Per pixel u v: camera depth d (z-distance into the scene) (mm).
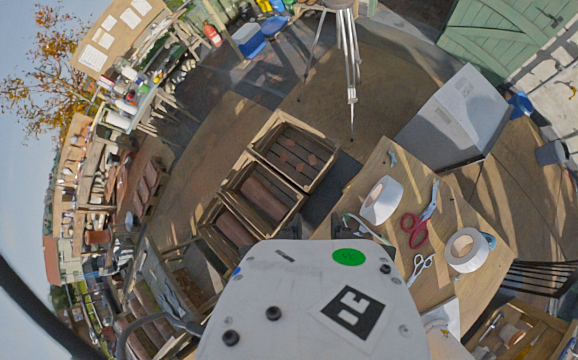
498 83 696
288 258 85
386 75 1207
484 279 198
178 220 1563
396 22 1272
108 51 1143
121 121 962
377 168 359
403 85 1144
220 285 972
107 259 2170
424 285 265
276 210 1191
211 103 1746
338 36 612
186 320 564
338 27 559
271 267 77
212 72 1903
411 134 866
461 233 238
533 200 497
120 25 1038
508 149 698
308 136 1226
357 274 63
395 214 328
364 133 1186
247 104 1561
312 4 1345
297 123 1113
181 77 2083
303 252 90
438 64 1058
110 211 2099
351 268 69
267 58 1650
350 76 1306
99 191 2155
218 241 1185
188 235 1486
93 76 1159
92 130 1514
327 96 1332
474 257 169
